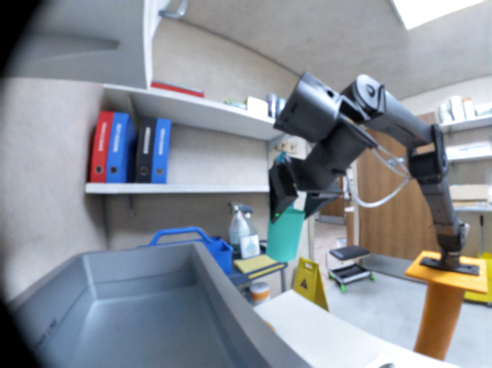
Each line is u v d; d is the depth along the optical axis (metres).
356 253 1.759
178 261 0.206
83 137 0.324
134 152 0.589
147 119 0.489
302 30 0.959
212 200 0.908
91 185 0.341
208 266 0.150
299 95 0.163
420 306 1.170
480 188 1.055
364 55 1.189
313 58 1.254
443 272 0.374
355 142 0.193
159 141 0.525
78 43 0.064
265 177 1.176
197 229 0.607
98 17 0.059
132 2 0.065
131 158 0.548
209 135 0.908
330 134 0.207
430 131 0.296
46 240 0.154
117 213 0.560
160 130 0.526
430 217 1.526
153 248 0.185
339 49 1.142
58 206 0.212
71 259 0.095
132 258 0.162
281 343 0.064
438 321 0.347
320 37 1.024
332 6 0.759
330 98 0.189
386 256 1.875
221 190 0.676
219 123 0.835
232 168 1.005
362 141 0.196
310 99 0.167
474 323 0.761
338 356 0.188
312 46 1.117
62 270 0.072
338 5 0.749
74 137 0.273
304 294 1.125
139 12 0.076
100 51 0.084
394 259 1.796
